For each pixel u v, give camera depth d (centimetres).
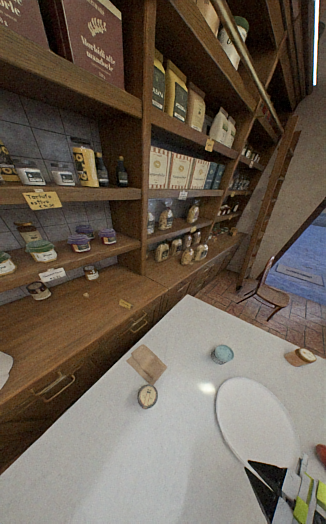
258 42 76.5
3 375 45.5
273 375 66.0
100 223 84.0
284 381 64.3
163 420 51.1
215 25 49.7
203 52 53.4
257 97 85.8
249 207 196.0
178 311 93.8
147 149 52.9
